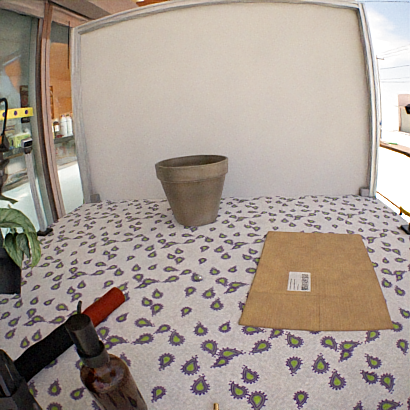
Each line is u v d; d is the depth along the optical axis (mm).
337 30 907
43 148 1841
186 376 344
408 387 231
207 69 1052
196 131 1141
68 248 788
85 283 598
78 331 204
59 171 2669
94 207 1200
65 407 257
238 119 1102
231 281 595
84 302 524
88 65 1102
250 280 592
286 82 1024
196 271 646
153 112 1139
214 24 982
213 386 323
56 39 2862
